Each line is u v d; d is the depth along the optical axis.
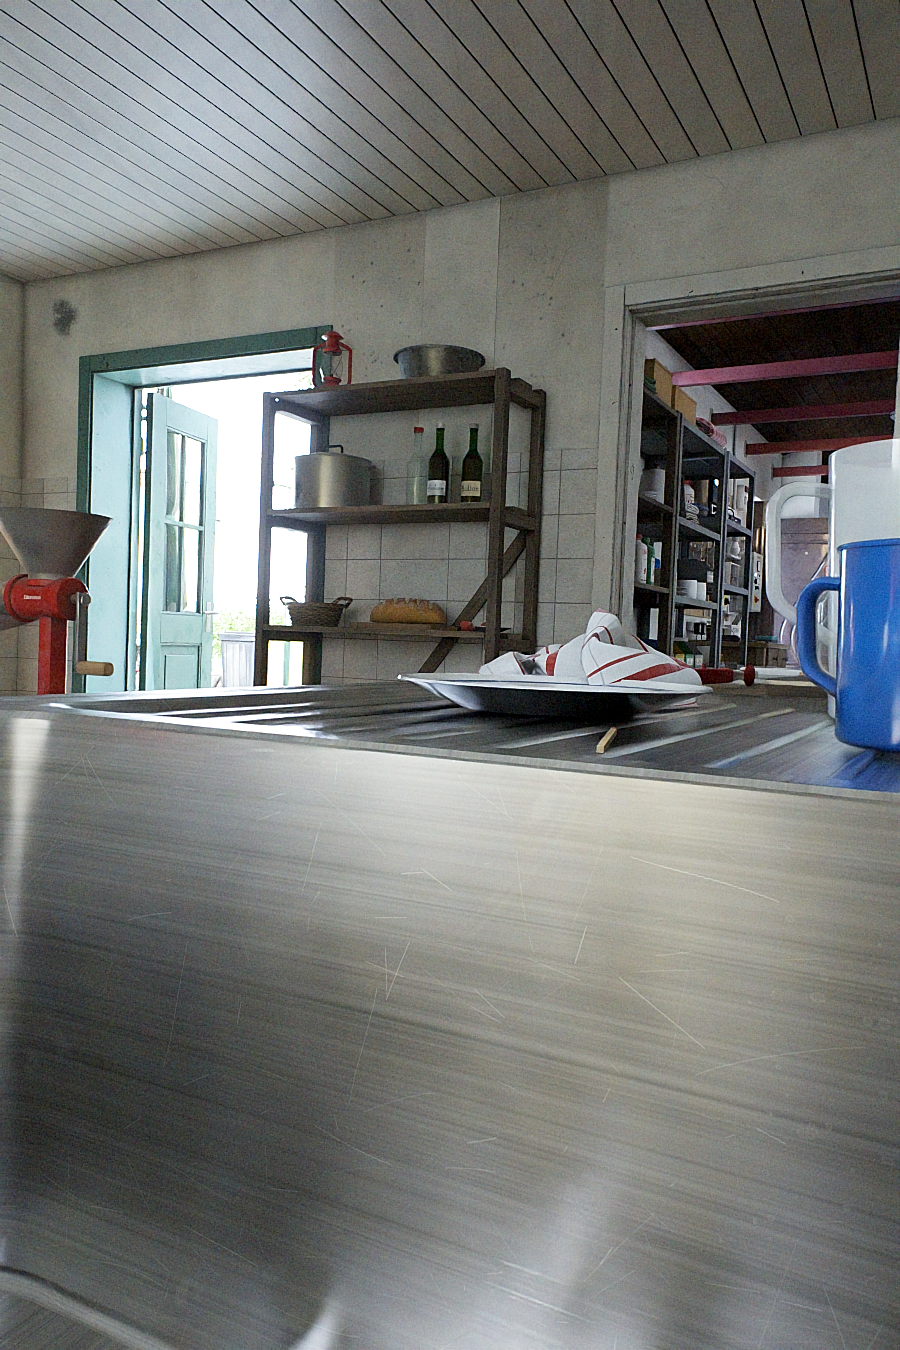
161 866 0.420
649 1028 0.322
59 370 4.677
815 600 0.536
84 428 4.591
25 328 4.776
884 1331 0.289
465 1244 0.349
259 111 3.127
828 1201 0.296
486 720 0.583
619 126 3.127
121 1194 0.422
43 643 1.887
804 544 8.320
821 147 3.132
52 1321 0.421
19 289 4.753
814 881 0.301
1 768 0.455
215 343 4.234
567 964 0.336
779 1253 0.302
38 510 1.805
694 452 5.155
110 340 4.527
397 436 3.841
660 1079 0.320
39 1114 0.445
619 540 3.456
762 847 0.308
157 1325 0.410
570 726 0.563
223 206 3.818
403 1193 0.361
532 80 2.897
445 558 3.742
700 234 3.303
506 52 2.766
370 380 3.895
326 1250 0.375
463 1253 0.349
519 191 3.590
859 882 0.296
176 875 0.416
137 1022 0.422
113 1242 0.422
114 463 4.705
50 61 2.916
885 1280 0.289
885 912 0.292
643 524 4.624
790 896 0.304
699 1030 0.315
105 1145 0.427
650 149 3.263
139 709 0.549
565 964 0.336
